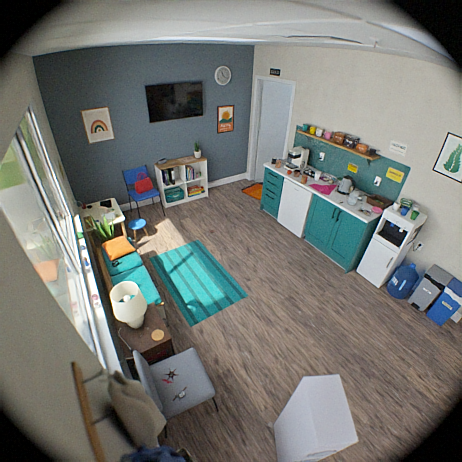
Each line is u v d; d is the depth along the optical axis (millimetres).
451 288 2430
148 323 2069
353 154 3277
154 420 1032
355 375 2265
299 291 3099
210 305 2907
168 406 1663
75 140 3453
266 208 4511
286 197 3848
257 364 2372
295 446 1309
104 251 2913
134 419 919
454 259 2547
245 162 5413
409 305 2911
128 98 3537
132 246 2908
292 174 3705
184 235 3955
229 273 3321
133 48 3194
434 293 2614
